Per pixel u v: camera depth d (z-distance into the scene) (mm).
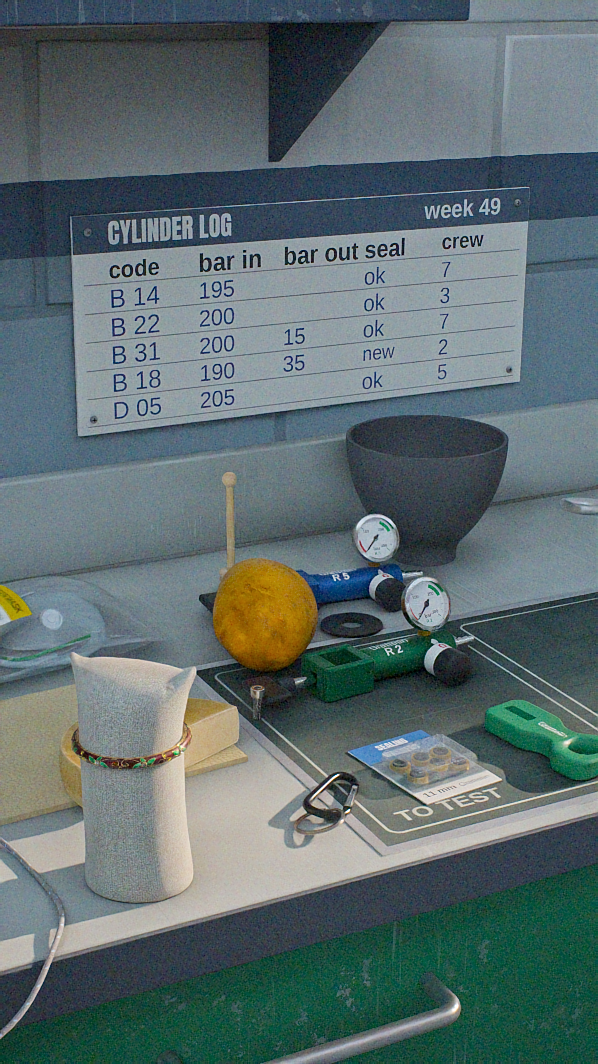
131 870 938
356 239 1508
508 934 1080
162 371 1459
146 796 925
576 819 1047
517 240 1589
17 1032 926
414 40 1483
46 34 1333
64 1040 943
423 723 1172
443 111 1518
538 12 1533
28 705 1186
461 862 1011
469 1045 1094
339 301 1520
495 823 1037
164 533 1480
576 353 1670
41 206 1374
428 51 1493
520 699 1211
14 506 1406
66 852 1000
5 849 1003
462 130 1533
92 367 1427
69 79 1349
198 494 1484
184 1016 977
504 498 1644
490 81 1532
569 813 1051
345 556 1497
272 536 1533
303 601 1238
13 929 921
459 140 1535
